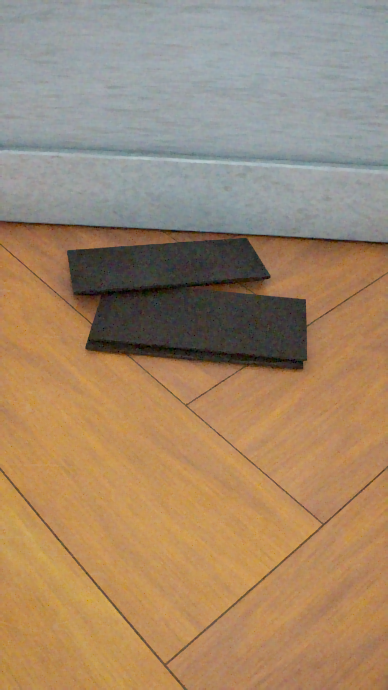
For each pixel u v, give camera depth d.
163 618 0.377
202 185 0.618
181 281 0.574
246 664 0.359
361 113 0.575
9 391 0.499
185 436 0.473
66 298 0.579
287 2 0.516
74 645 0.364
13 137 0.607
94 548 0.407
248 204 0.630
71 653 0.360
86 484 0.441
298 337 0.535
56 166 0.612
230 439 0.473
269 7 0.519
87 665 0.356
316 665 0.360
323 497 0.440
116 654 0.361
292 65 0.550
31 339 0.540
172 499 0.435
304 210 0.631
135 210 0.641
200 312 0.554
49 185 0.626
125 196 0.631
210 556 0.406
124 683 0.350
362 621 0.378
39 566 0.397
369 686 0.352
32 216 0.651
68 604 0.381
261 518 0.426
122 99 0.578
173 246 0.625
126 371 0.518
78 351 0.532
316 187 0.613
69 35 0.542
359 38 0.531
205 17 0.527
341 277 0.613
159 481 0.445
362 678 0.355
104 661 0.358
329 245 0.650
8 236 0.645
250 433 0.477
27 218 0.653
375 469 0.457
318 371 0.524
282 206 0.629
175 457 0.460
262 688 0.350
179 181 0.617
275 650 0.365
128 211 0.642
